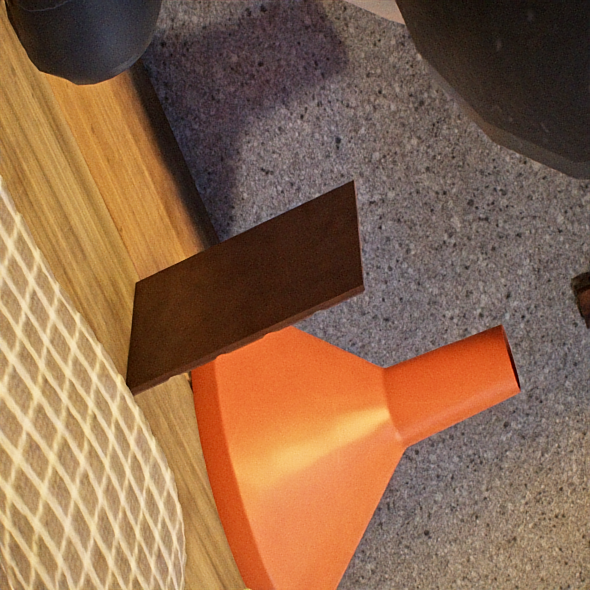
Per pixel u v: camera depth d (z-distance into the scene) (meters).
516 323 0.897
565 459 0.946
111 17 0.162
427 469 0.951
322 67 0.818
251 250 0.658
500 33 0.075
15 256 0.398
